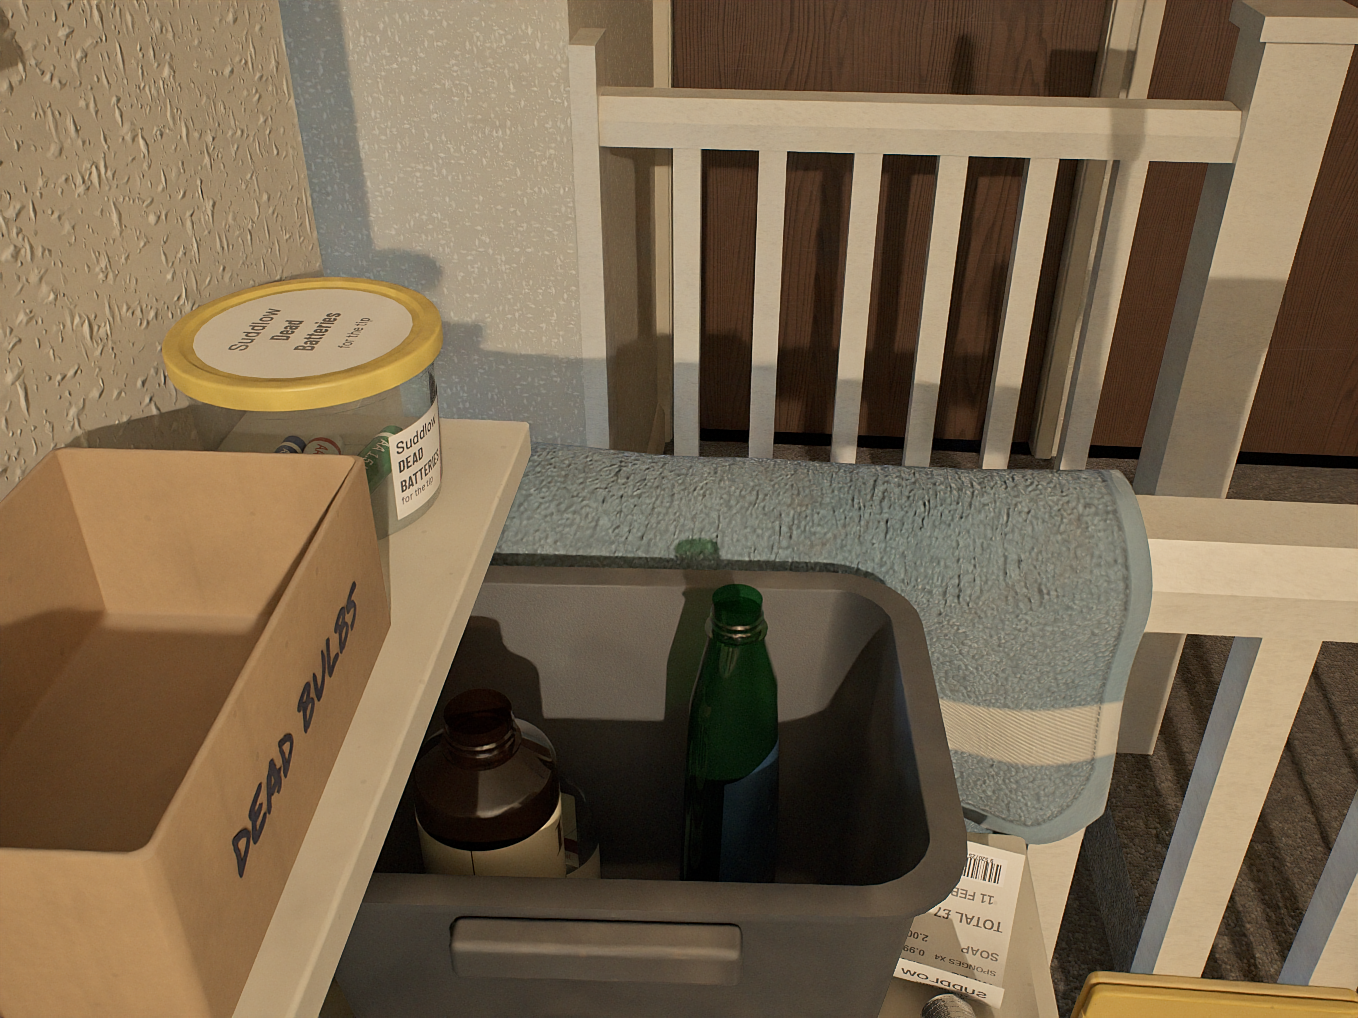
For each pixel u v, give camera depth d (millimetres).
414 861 641
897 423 2615
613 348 1622
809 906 444
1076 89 2218
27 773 369
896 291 2455
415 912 466
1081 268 2339
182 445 515
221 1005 296
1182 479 1580
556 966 456
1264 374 2484
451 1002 505
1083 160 2254
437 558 471
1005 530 636
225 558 422
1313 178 1362
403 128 1428
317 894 336
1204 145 1364
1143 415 2556
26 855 258
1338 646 2051
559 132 1415
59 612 405
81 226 433
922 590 644
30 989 283
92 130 437
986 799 721
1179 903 799
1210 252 1429
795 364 2561
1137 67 2136
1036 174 1414
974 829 854
